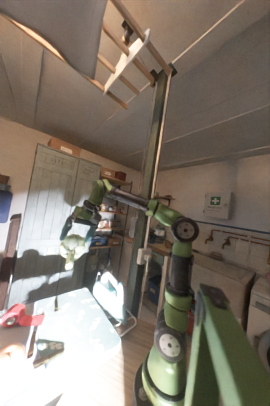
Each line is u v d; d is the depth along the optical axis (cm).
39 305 62.2
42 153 152.0
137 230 80.8
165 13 60.1
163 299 178.2
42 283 159.5
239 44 66.8
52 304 63.9
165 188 272.2
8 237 143.7
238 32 62.2
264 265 149.4
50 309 60.9
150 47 53.7
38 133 189.5
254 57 71.1
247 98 94.6
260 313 109.3
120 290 65.5
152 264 269.4
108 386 41.0
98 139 187.6
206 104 104.4
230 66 76.7
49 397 35.4
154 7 58.8
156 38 69.2
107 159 261.3
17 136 175.5
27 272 149.6
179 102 106.3
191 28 63.6
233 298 120.6
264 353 101.8
